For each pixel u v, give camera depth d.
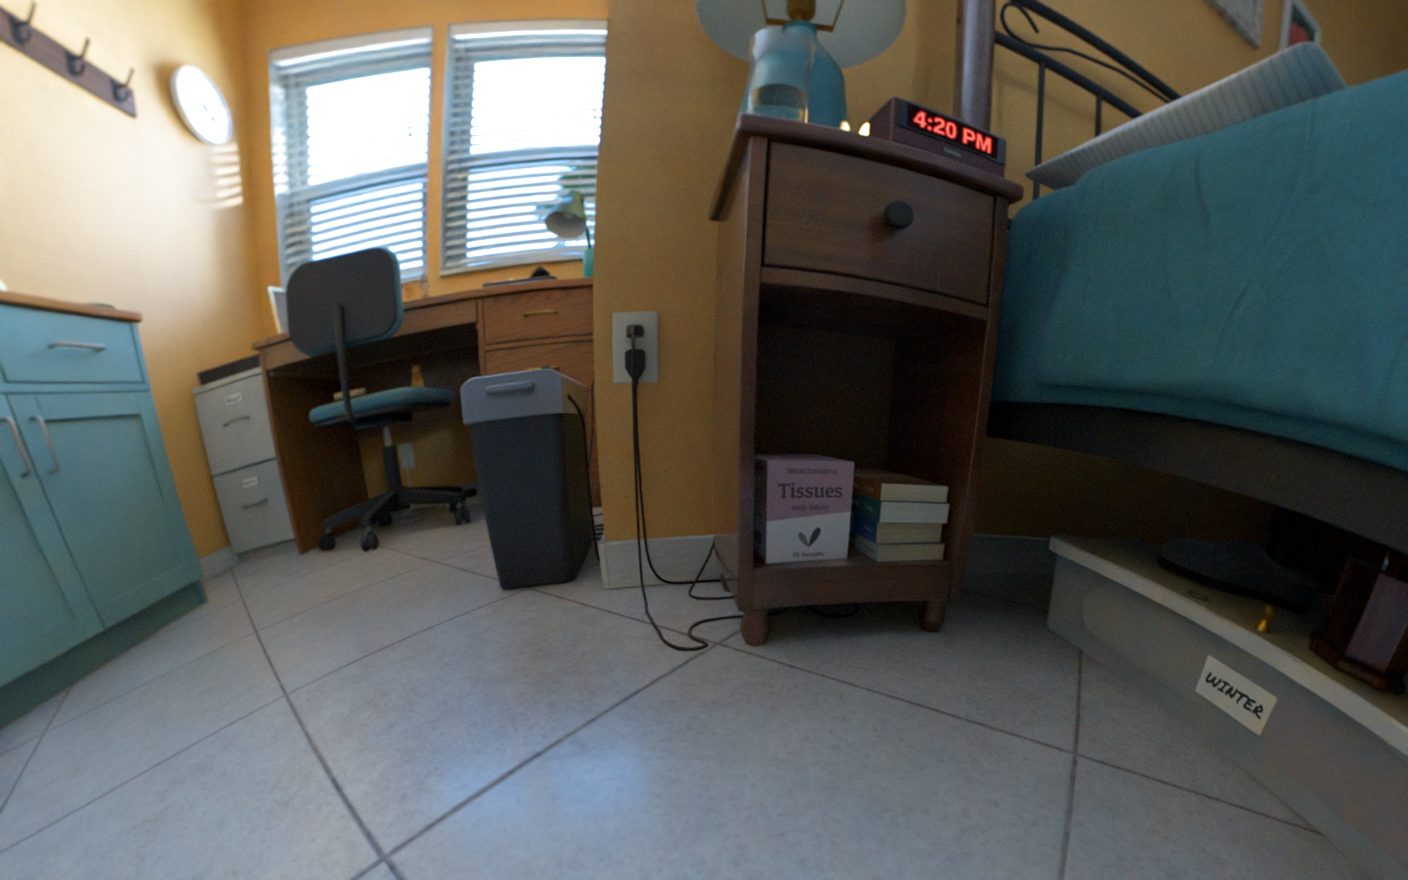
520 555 0.785
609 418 0.682
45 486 0.325
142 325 0.572
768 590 0.599
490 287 1.023
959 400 0.574
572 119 1.127
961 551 0.642
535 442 0.694
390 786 0.364
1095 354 0.400
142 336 0.583
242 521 1.113
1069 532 1.043
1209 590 0.563
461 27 0.738
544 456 0.711
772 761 0.442
